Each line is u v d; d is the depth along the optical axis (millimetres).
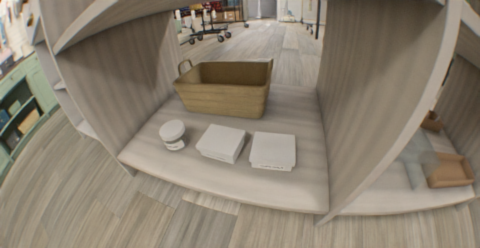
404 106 108
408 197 241
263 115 513
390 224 291
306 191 313
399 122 116
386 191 272
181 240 337
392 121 129
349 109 263
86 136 675
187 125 501
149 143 449
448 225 176
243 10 3983
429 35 58
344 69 294
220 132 408
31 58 560
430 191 225
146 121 536
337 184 267
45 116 937
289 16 3389
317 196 300
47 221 255
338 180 267
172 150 424
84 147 611
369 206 258
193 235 350
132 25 374
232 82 628
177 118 533
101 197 411
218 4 1437
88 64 271
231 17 3921
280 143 368
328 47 426
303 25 3246
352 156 226
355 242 288
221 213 399
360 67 215
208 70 621
